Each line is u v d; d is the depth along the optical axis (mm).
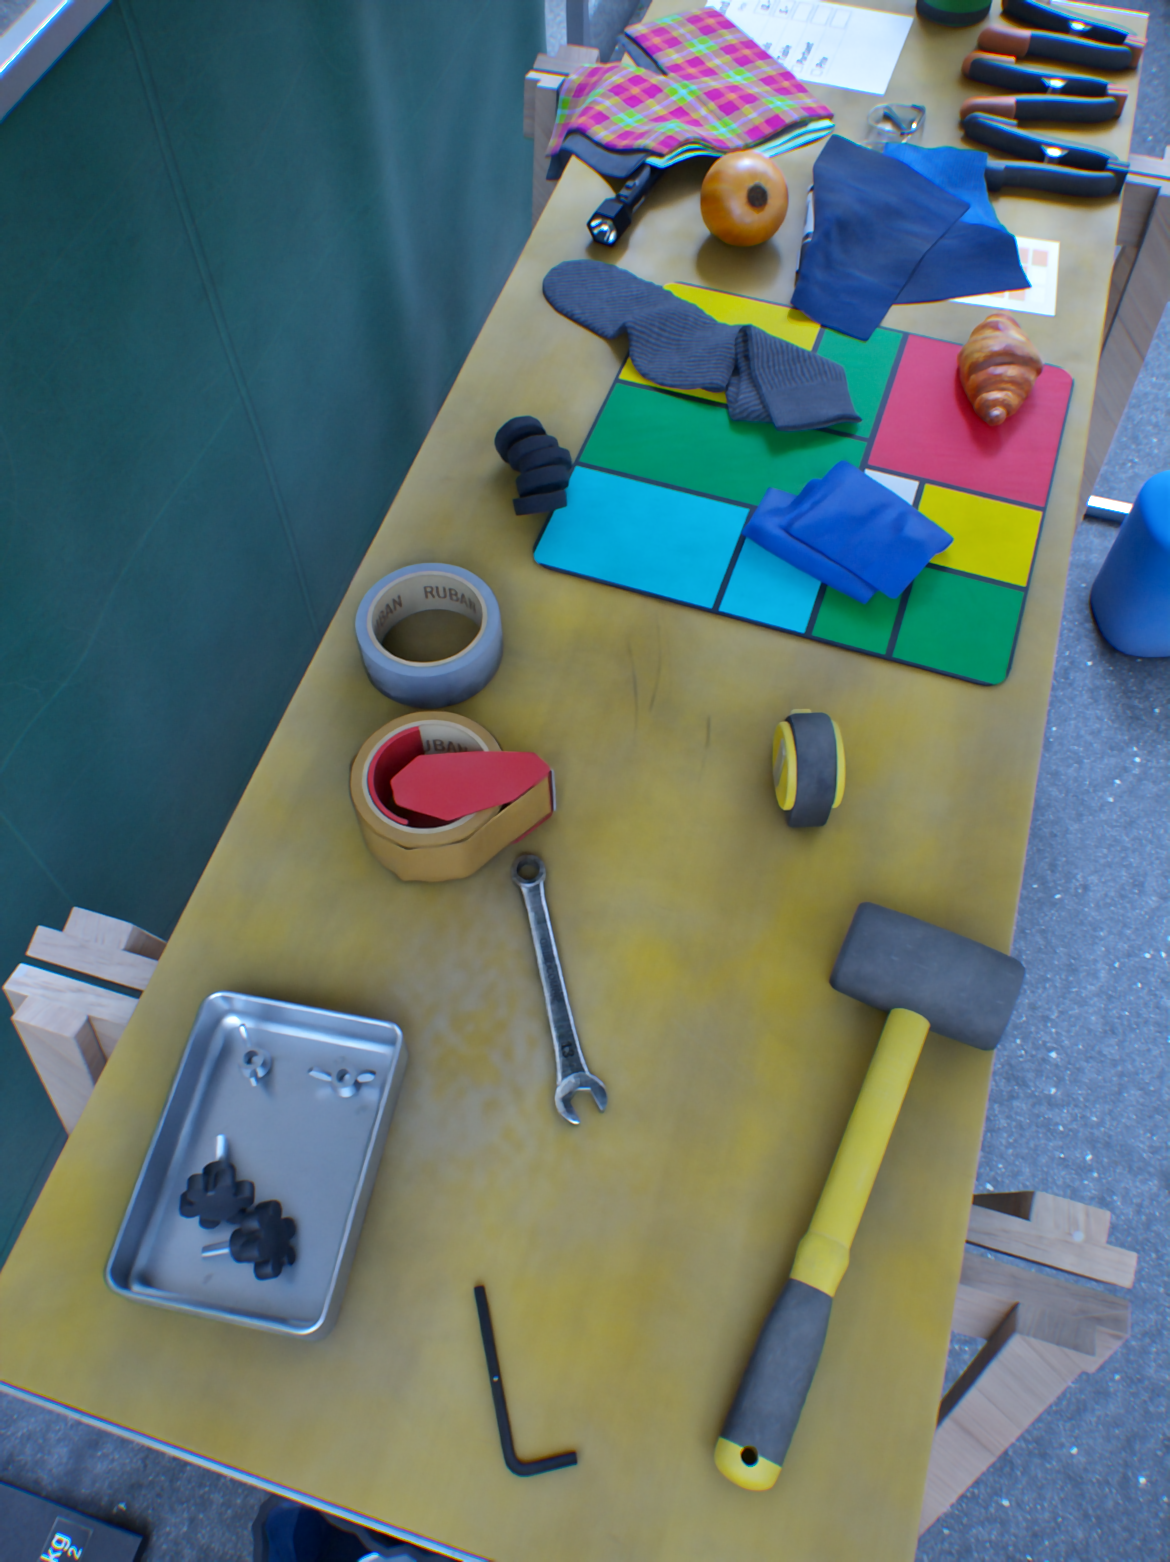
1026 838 830
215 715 1209
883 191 1138
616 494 981
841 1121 738
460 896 813
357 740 873
